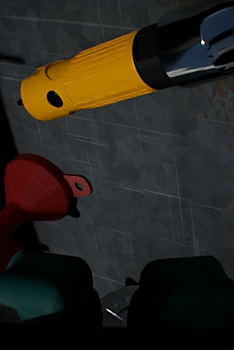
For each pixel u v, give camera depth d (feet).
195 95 1.423
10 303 0.329
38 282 0.331
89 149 1.701
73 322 0.334
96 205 1.829
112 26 1.421
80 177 1.776
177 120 1.492
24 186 1.789
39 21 1.517
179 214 1.681
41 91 1.457
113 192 1.758
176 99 1.456
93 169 1.741
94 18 1.432
